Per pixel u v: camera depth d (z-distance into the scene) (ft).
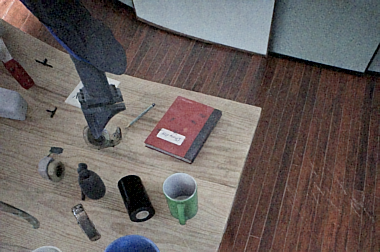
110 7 7.166
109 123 2.724
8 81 2.797
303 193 5.524
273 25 6.449
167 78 6.509
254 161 5.744
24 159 2.501
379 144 6.150
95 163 2.536
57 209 2.338
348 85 6.815
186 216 2.304
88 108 2.185
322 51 6.639
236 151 2.689
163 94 2.917
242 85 6.573
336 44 6.467
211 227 2.367
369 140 6.173
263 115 6.245
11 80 2.806
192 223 2.369
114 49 1.926
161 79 6.483
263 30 6.483
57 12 1.890
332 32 6.310
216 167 2.604
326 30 6.304
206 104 2.899
